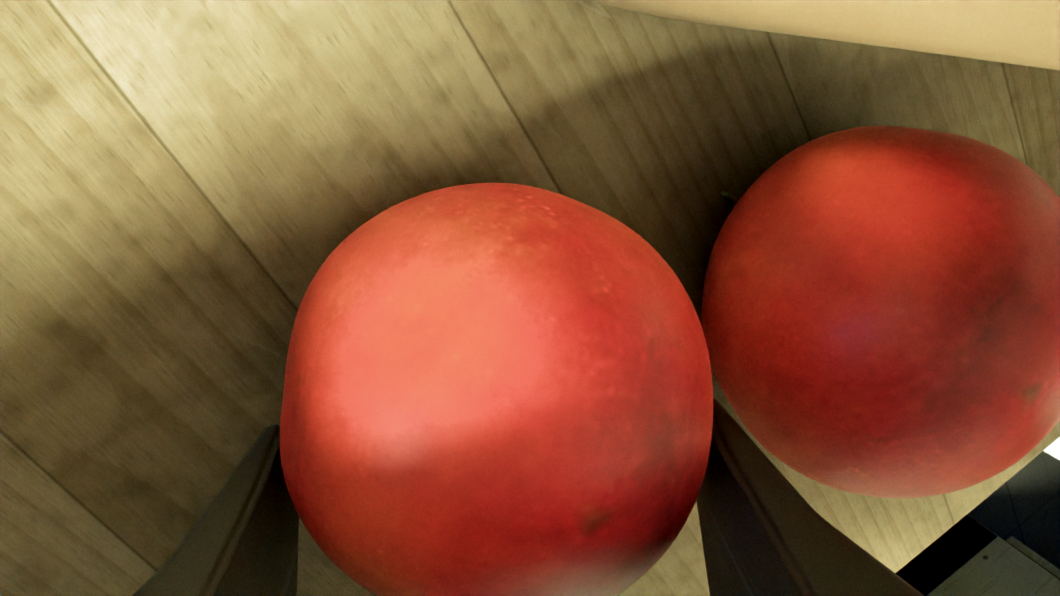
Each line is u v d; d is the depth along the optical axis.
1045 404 0.110
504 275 0.091
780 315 0.116
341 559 0.098
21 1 0.100
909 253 0.107
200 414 0.125
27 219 0.108
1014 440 0.112
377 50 0.116
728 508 0.106
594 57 0.127
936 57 0.149
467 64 0.121
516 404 0.087
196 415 0.125
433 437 0.087
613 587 0.099
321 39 0.113
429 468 0.087
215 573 0.090
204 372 0.123
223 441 0.128
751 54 0.136
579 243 0.097
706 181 0.141
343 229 0.123
